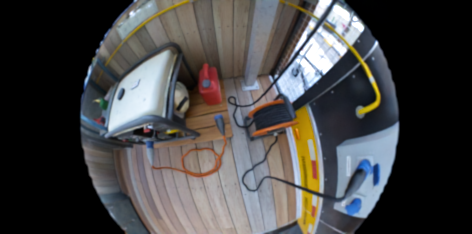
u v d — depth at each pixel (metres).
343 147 0.212
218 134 0.640
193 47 0.459
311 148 0.516
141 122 0.185
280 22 0.351
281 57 0.637
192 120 0.656
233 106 0.805
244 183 0.642
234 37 0.463
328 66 1.831
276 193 0.630
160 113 0.262
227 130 0.650
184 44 0.412
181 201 0.561
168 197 0.554
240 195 0.621
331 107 0.330
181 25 0.278
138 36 0.169
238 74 0.848
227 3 0.224
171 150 0.680
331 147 0.347
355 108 0.190
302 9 0.179
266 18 0.263
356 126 0.192
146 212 0.410
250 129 0.761
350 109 0.218
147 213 0.409
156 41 0.290
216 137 0.635
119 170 0.492
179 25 0.273
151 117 0.199
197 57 0.550
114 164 0.486
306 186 0.543
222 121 0.617
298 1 0.154
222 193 0.619
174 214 0.500
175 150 0.683
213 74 0.542
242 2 0.225
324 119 0.391
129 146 0.573
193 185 0.619
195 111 0.674
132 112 0.210
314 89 0.413
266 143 0.738
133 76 0.256
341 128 0.281
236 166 0.684
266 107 0.496
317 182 0.429
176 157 0.669
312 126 0.483
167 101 0.418
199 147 0.705
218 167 0.662
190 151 0.683
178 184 0.607
